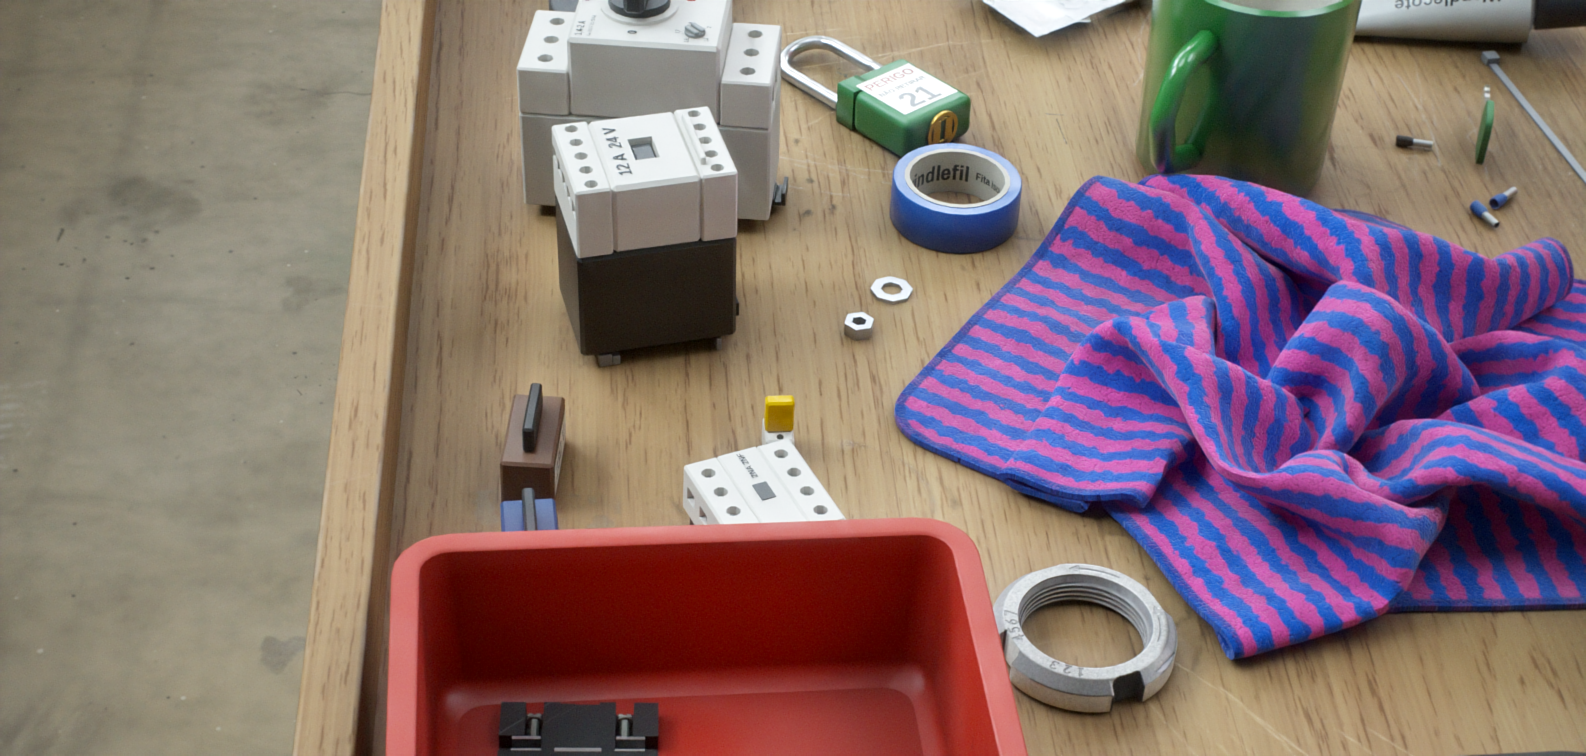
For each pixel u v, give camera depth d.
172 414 2.128
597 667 0.767
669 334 0.903
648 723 0.752
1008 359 0.914
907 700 0.773
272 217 2.365
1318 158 1.002
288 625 1.933
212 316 2.239
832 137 1.033
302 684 0.717
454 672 0.762
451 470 0.855
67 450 2.084
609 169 0.866
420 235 0.964
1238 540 0.833
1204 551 0.828
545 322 0.924
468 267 0.949
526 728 0.756
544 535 0.741
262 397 2.152
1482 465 0.814
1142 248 0.951
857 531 0.749
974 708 0.713
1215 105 0.973
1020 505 0.855
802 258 0.964
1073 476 0.854
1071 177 1.018
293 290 2.275
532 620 0.754
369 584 0.751
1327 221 0.906
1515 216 1.010
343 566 0.756
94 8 2.654
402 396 0.881
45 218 2.346
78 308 2.239
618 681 0.770
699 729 0.759
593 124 0.888
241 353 2.199
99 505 2.032
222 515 2.030
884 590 0.762
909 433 0.877
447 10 1.100
